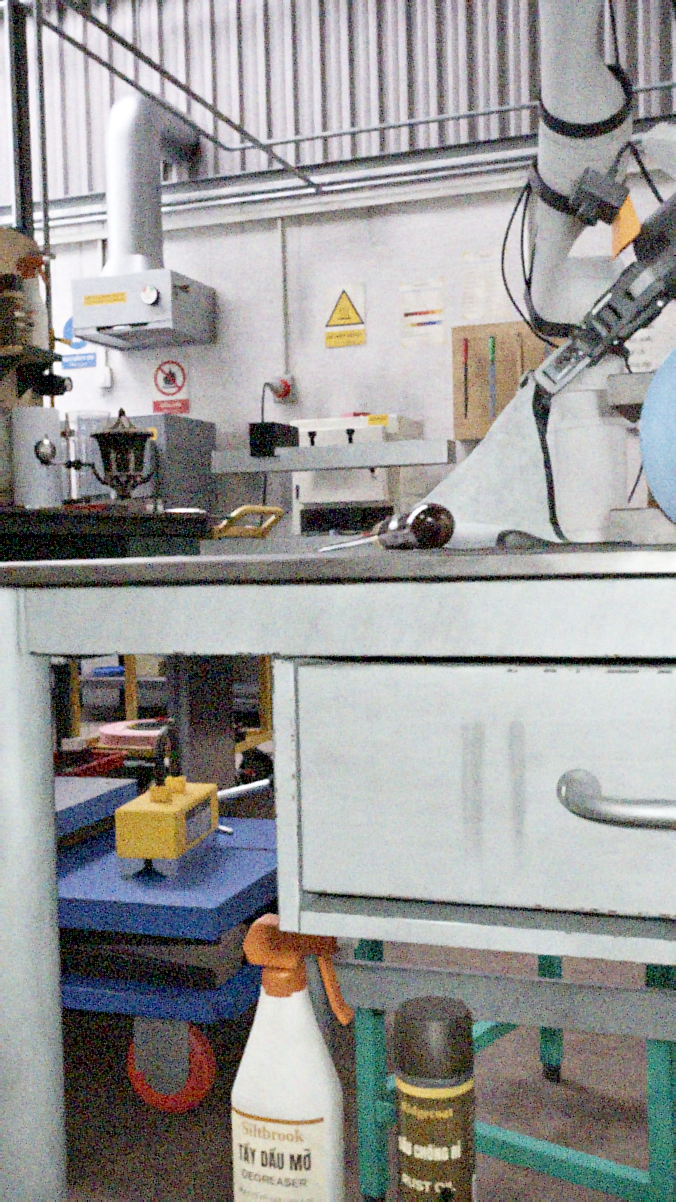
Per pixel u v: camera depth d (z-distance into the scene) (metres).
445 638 0.607
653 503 1.040
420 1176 1.015
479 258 5.527
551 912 0.625
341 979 1.134
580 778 0.581
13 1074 0.701
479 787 0.602
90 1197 1.477
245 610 0.642
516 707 0.594
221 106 6.082
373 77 5.798
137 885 1.715
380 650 0.619
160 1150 1.587
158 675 5.622
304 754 0.632
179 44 6.118
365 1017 1.413
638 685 0.574
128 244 5.638
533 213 5.440
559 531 0.920
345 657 0.710
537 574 0.536
